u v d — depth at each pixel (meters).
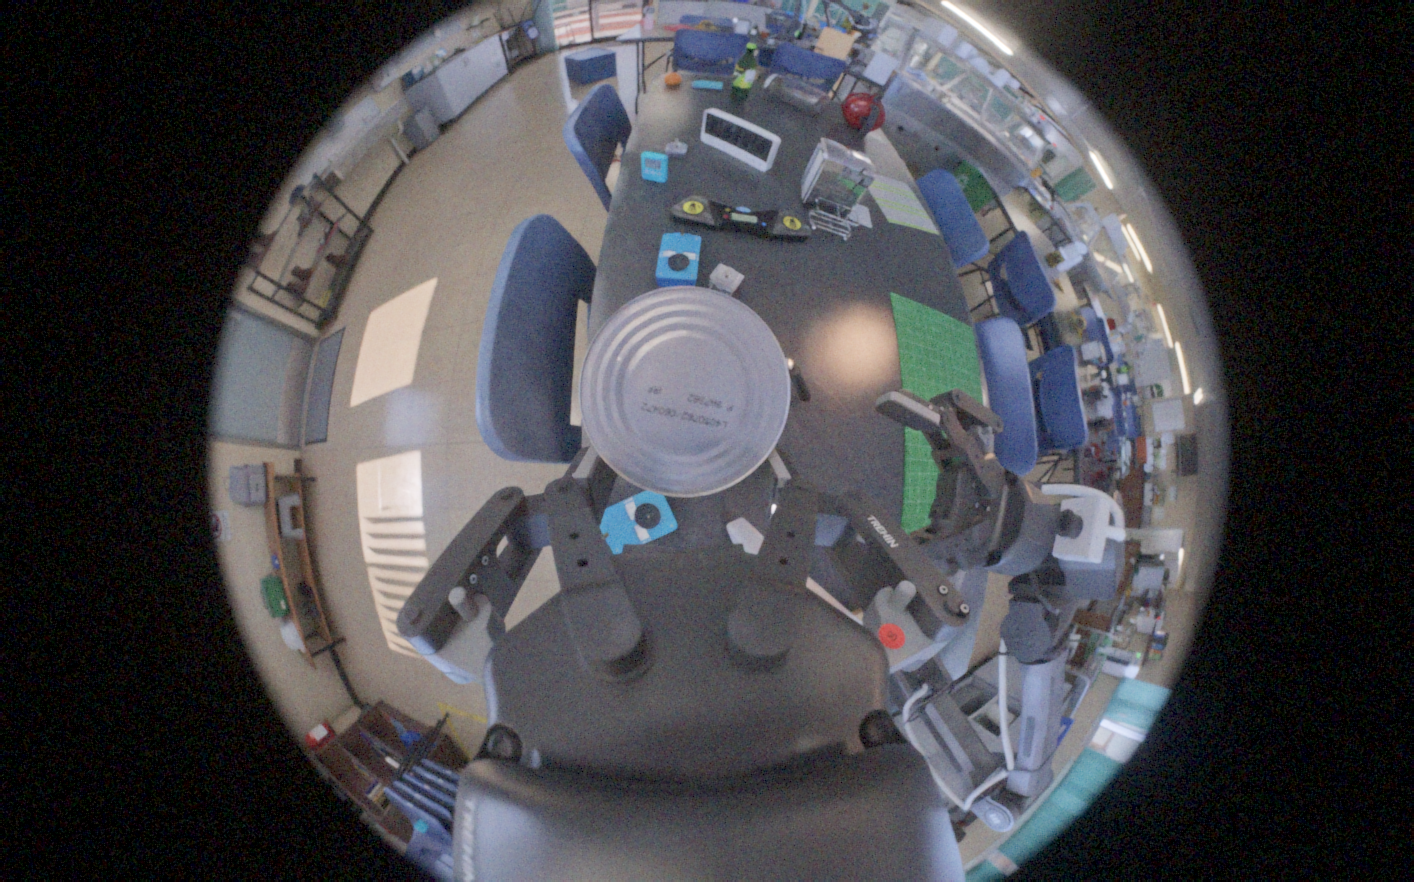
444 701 0.863
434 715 0.823
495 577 0.063
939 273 0.546
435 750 0.631
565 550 0.058
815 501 0.089
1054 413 0.739
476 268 1.062
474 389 1.047
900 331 0.501
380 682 0.741
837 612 0.055
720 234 0.463
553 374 0.477
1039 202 1.052
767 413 0.106
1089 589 0.084
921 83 0.620
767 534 0.068
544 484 1.079
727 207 0.448
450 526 0.992
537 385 0.427
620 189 0.442
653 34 0.531
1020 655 0.128
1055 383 0.719
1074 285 1.902
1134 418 1.181
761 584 0.052
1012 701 0.824
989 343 0.578
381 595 0.859
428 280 1.007
